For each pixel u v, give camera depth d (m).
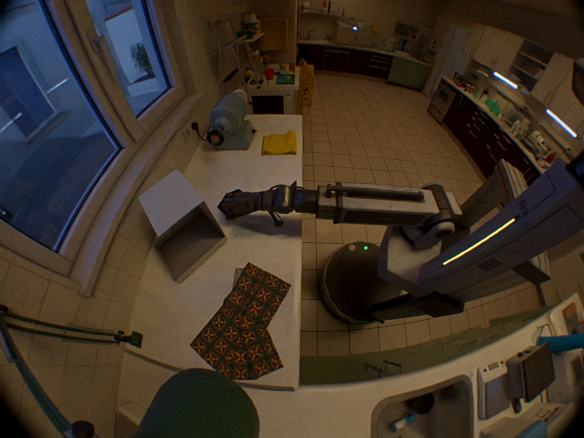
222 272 0.605
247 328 0.484
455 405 0.339
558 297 0.829
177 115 0.763
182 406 0.110
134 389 0.332
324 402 0.376
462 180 2.190
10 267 0.127
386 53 3.552
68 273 0.307
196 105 0.867
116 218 0.438
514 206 0.235
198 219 0.705
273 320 0.523
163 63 0.656
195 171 0.884
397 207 0.492
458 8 2.074
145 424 0.076
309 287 1.416
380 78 4.176
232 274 0.603
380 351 1.002
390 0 2.772
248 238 0.684
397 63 3.697
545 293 1.008
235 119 0.814
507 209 0.255
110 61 0.333
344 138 2.558
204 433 0.092
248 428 0.128
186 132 0.851
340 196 0.517
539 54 0.960
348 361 0.825
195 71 0.827
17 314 0.118
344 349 1.135
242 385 0.400
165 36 0.571
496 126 1.772
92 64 0.306
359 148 2.437
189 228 0.680
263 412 0.355
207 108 1.051
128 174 0.535
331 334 1.204
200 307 0.530
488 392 0.281
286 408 0.365
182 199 0.464
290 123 1.139
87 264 0.338
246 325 0.498
